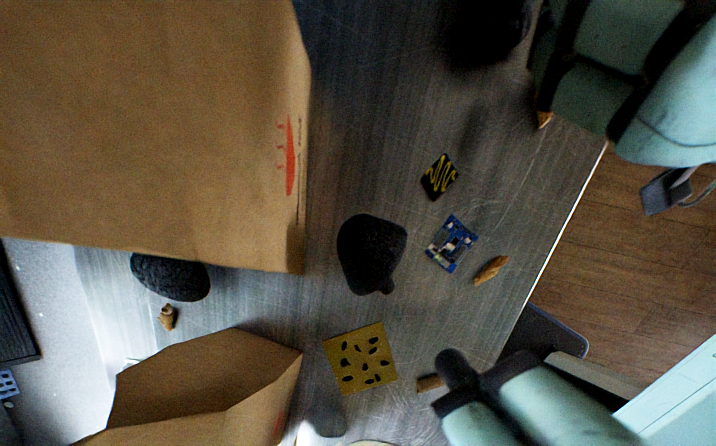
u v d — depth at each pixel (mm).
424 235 310
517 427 162
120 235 129
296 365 378
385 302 350
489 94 251
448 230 304
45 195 108
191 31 122
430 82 252
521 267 316
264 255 219
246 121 165
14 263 1438
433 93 255
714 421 427
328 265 336
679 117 127
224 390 239
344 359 383
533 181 278
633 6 127
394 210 302
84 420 1944
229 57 143
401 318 358
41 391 1852
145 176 128
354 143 278
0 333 1471
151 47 113
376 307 354
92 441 146
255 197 189
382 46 244
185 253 152
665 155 139
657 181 185
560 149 264
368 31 240
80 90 105
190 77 127
